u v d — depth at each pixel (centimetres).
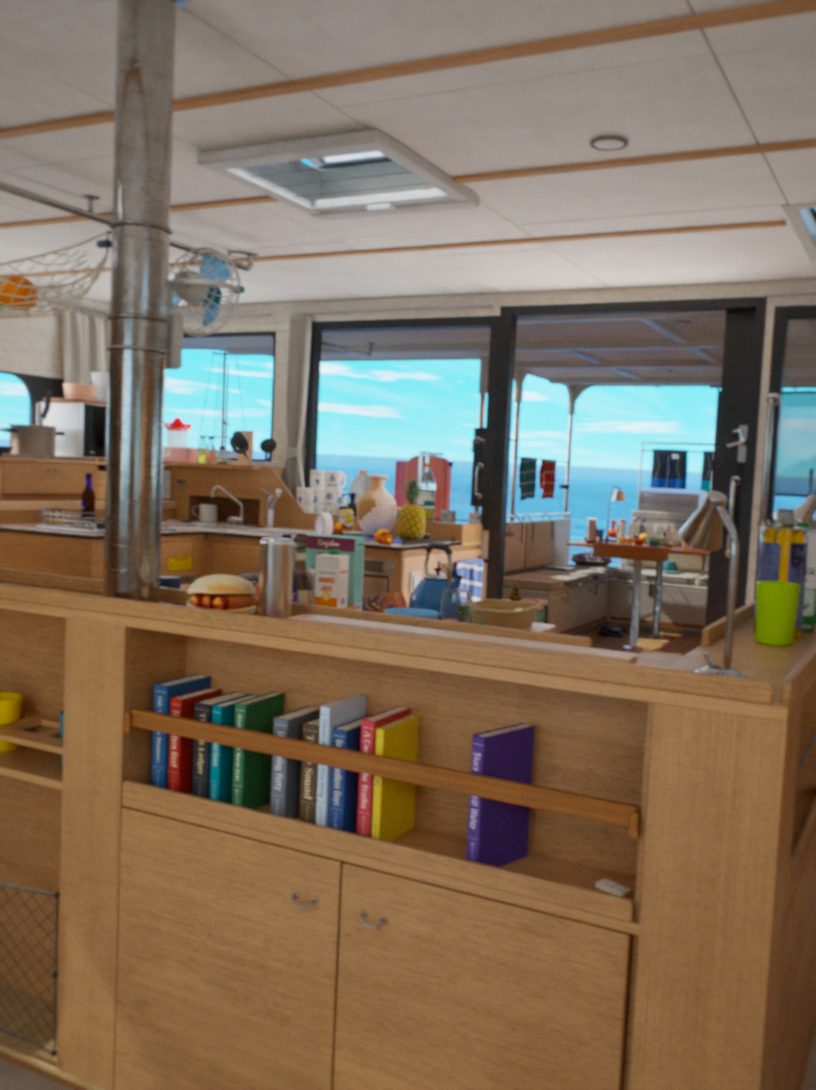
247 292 485.5
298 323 502.1
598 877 150.8
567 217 320.5
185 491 514.6
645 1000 134.8
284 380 511.9
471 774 147.1
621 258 375.2
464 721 163.6
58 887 207.8
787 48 191.0
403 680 168.5
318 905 158.4
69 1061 185.3
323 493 491.0
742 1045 129.2
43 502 437.8
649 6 176.7
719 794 129.2
